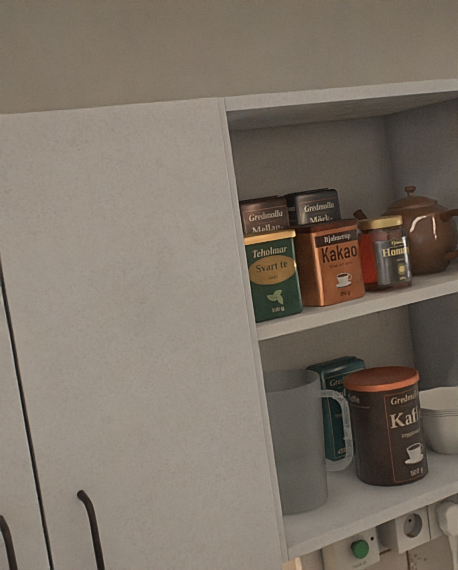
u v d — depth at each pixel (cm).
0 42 119.2
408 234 130.5
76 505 92.0
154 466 96.4
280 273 111.2
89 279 92.0
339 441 138.4
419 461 124.6
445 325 147.1
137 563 95.7
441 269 133.7
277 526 107.2
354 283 118.0
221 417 100.6
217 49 136.3
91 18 125.7
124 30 128.4
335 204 136.5
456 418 130.0
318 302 115.7
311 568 121.3
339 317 112.6
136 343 94.9
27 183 88.3
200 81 135.0
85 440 92.3
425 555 161.2
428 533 126.0
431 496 120.0
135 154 94.2
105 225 92.7
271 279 110.6
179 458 98.0
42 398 89.8
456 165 137.8
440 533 127.2
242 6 138.4
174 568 98.1
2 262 87.3
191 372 98.5
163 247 96.2
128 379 94.6
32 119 88.4
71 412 91.4
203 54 135.1
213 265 99.5
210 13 135.5
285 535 112.2
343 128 147.1
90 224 91.9
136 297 94.8
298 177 142.8
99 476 93.2
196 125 97.9
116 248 93.4
